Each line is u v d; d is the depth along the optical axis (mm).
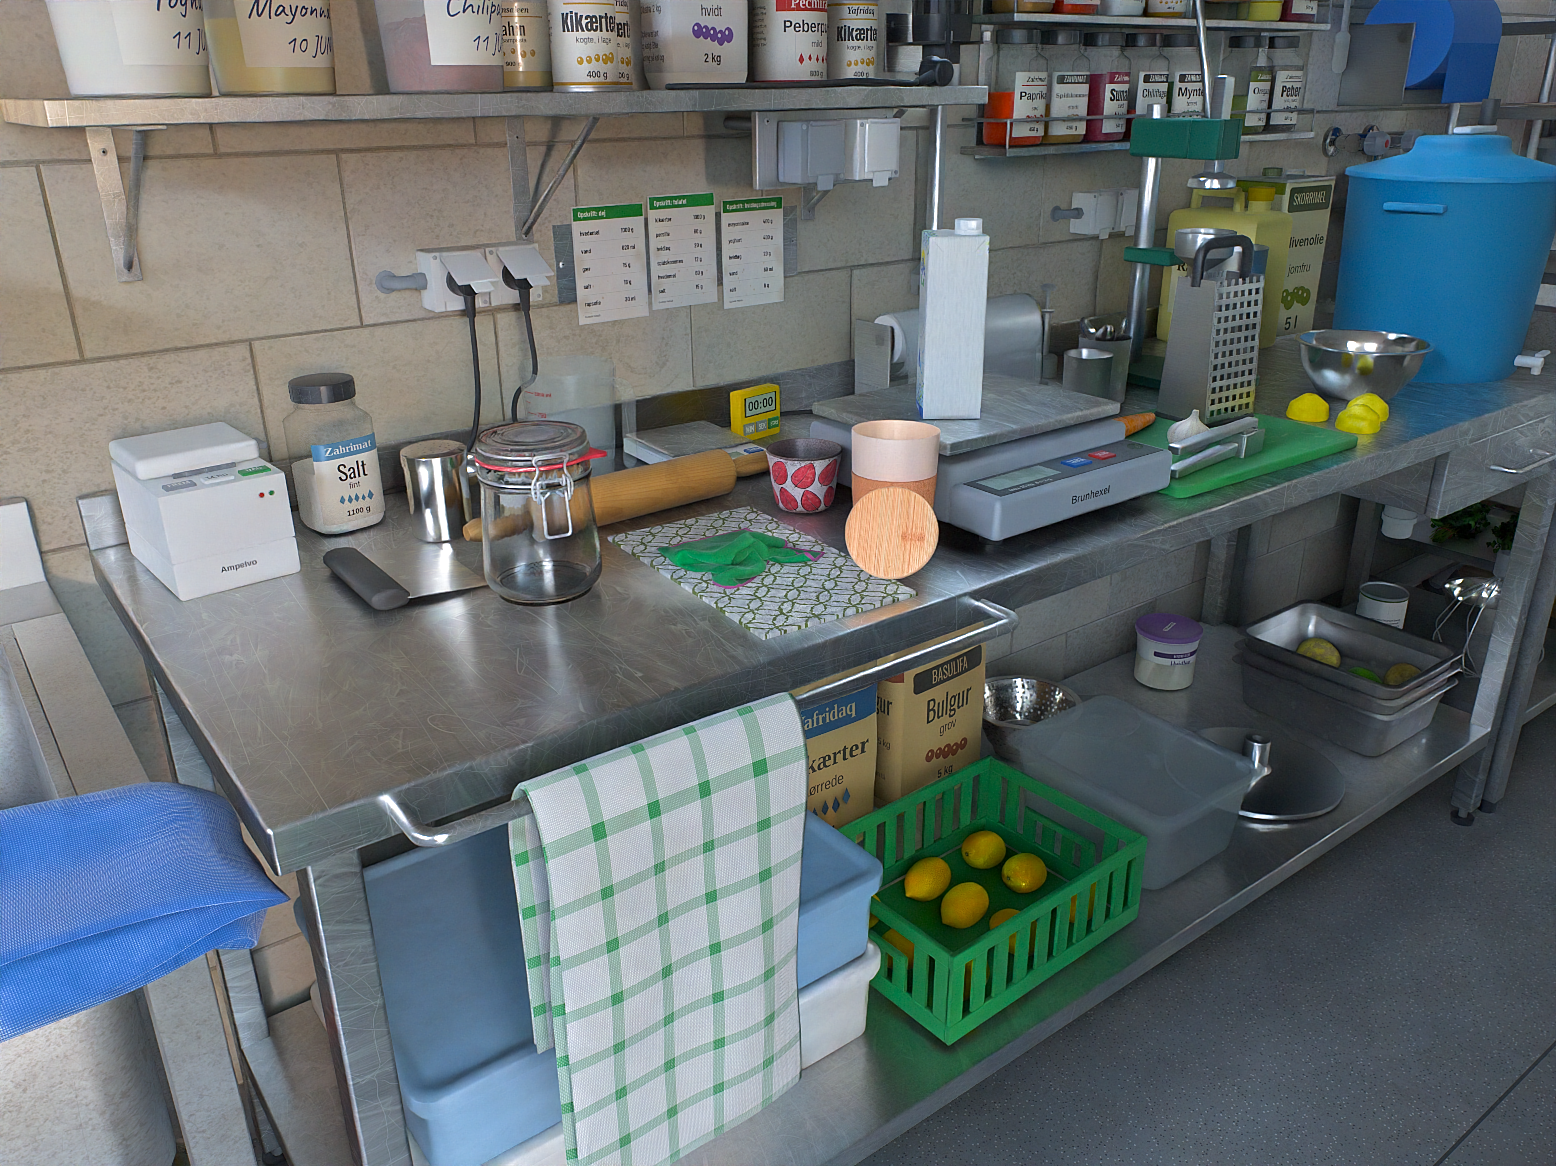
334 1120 1442
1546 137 3057
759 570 1211
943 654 1101
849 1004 1519
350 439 1323
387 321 1459
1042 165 2053
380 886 1458
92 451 1308
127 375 1307
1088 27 2020
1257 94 2194
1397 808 2423
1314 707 2233
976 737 2095
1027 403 1451
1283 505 1503
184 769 1398
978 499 1271
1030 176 2043
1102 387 1775
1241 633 2308
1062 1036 1854
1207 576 2700
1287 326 2322
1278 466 1535
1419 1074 1776
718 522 1368
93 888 771
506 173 1493
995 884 1833
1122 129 2011
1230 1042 1839
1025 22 1825
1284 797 2040
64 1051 834
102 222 1250
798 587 1188
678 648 1072
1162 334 2300
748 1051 1056
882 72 1792
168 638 1103
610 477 1361
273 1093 1482
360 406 1470
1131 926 1757
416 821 847
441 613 1149
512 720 953
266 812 835
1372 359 1798
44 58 1179
